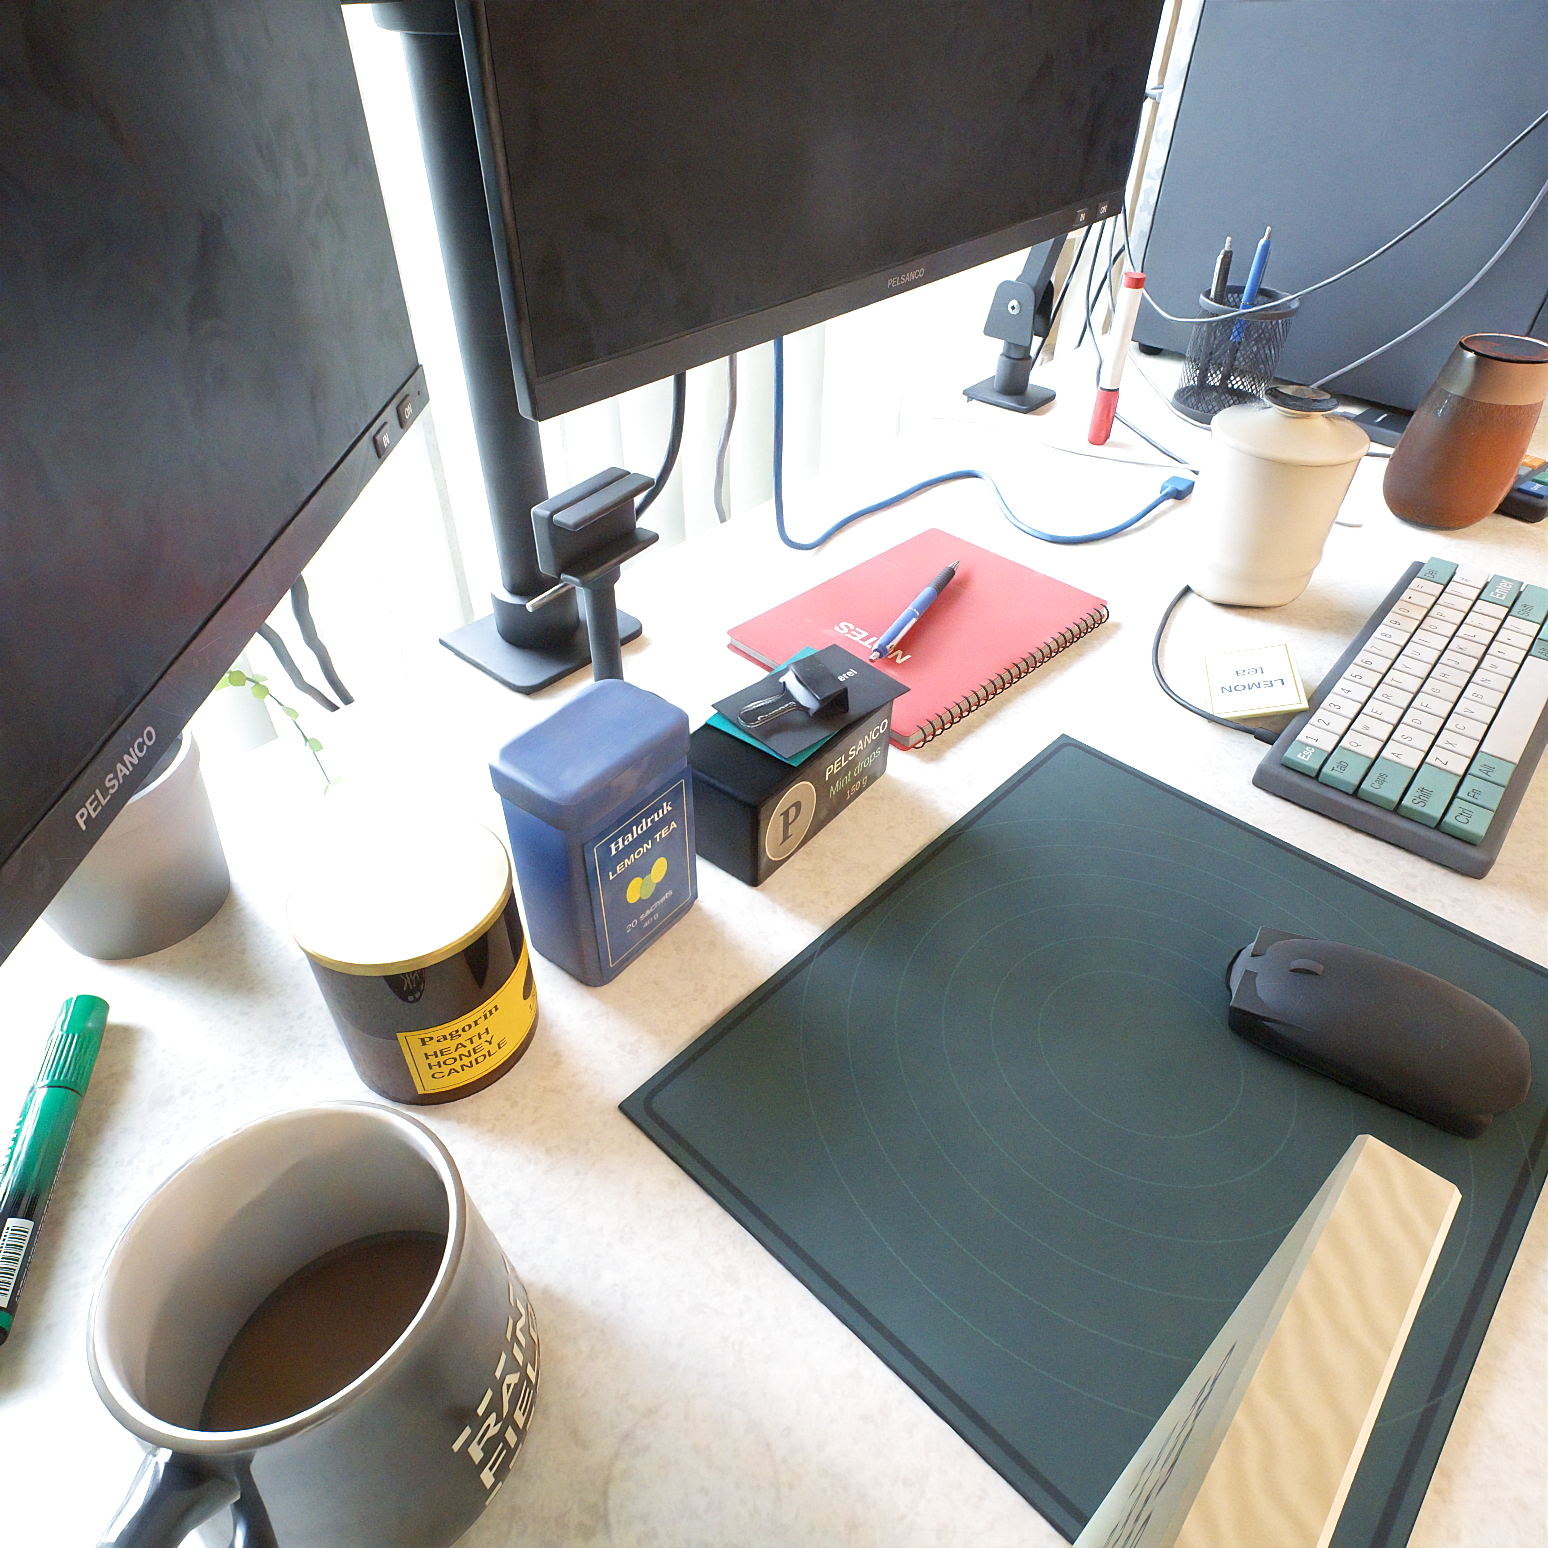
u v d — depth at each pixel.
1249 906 0.485
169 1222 0.272
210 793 0.537
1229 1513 0.093
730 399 0.598
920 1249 0.359
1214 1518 0.093
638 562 1.504
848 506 0.806
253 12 0.311
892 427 1.630
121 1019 0.430
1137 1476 0.159
